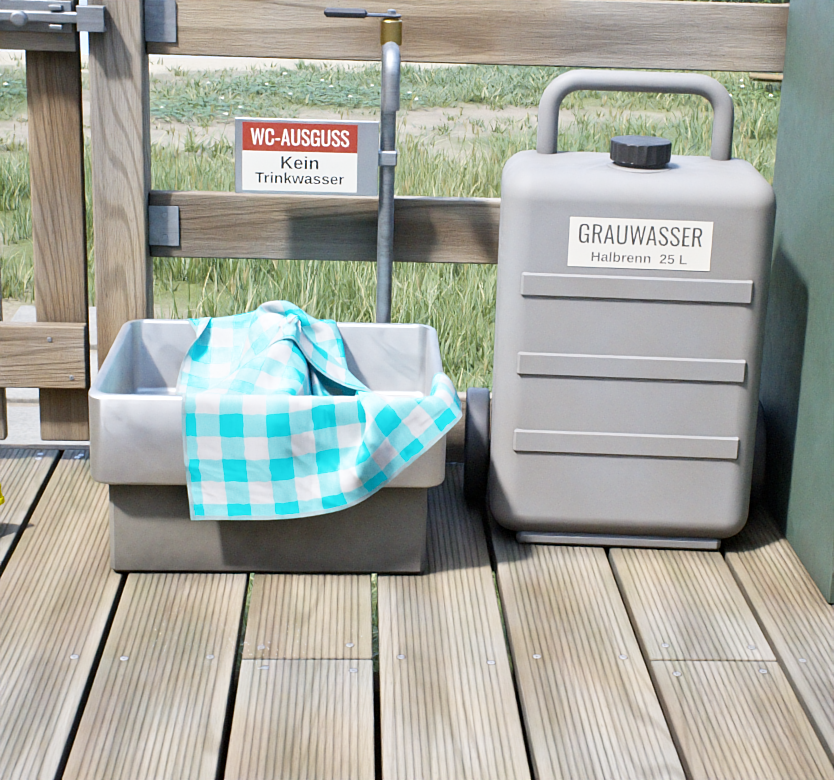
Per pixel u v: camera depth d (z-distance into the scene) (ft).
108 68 6.915
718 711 5.463
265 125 6.936
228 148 25.946
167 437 6.121
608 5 7.040
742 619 6.144
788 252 6.942
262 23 6.976
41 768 4.989
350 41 7.020
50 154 7.079
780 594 6.379
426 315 15.796
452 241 7.297
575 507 6.651
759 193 6.299
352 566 6.385
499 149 24.042
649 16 7.064
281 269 16.756
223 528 6.308
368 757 5.106
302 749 5.139
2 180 21.343
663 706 5.548
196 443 6.123
